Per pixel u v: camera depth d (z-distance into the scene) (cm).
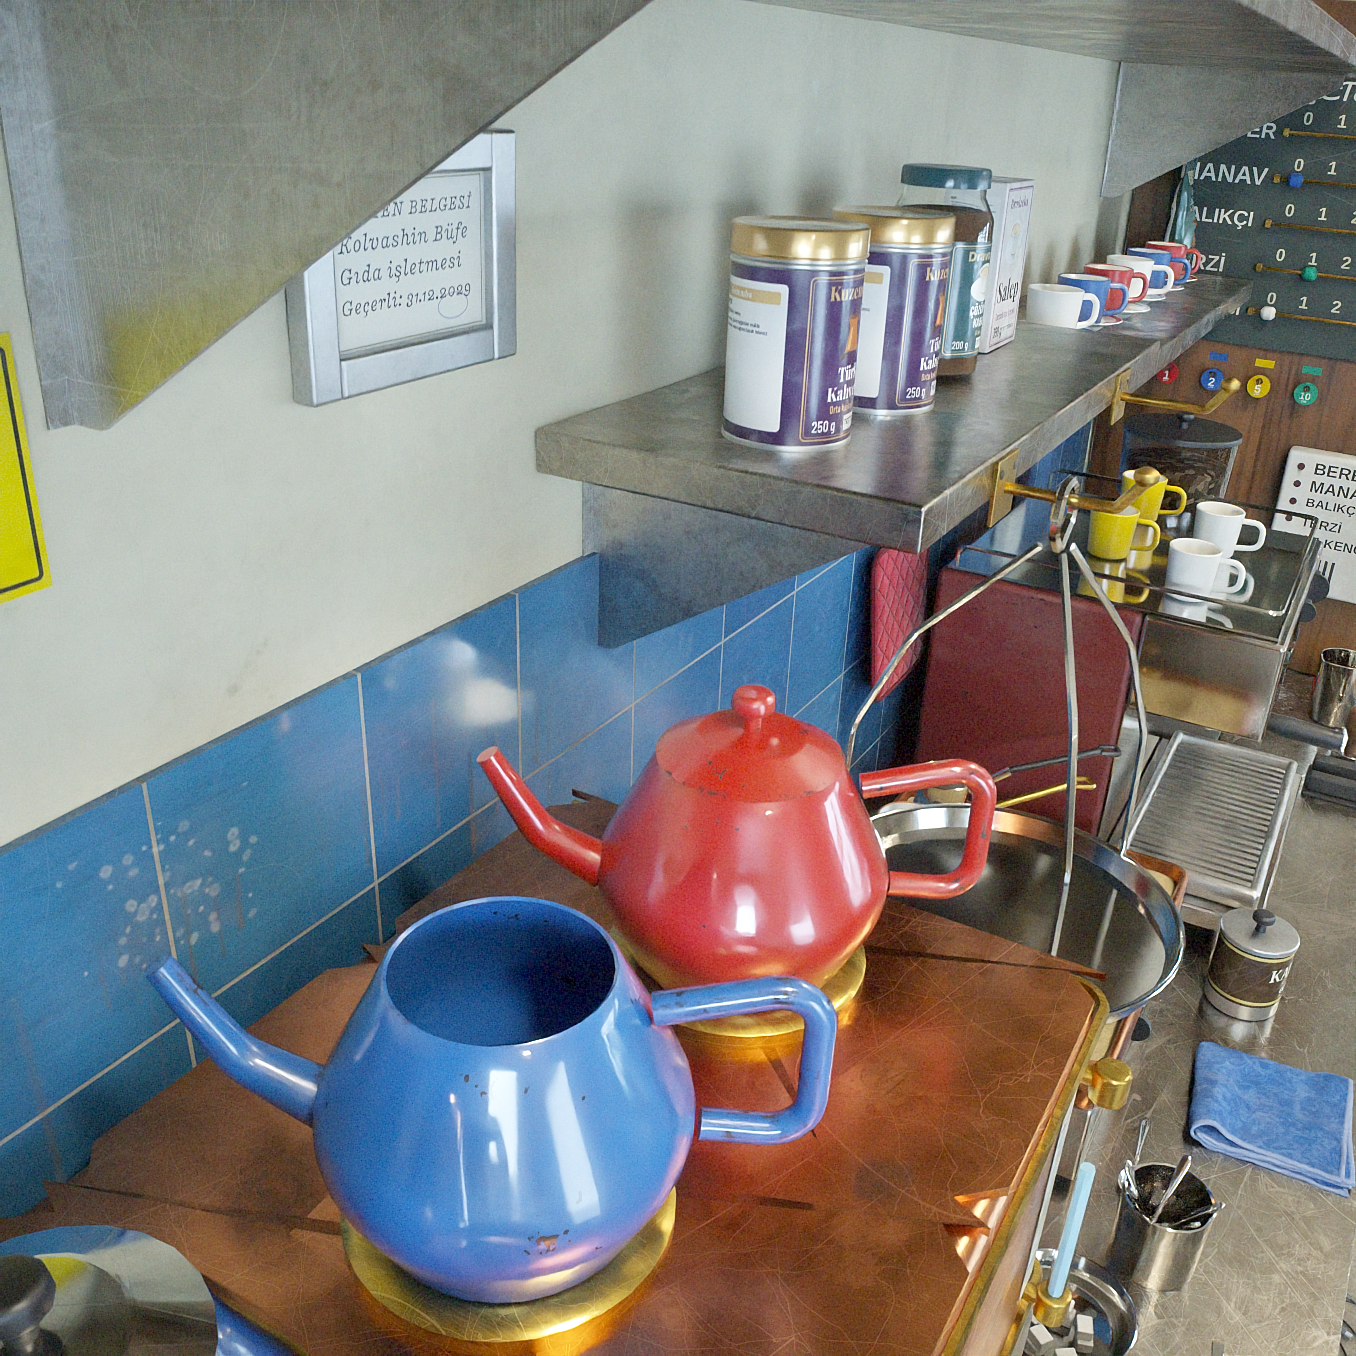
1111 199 203.5
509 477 81.7
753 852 62.3
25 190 48.6
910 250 84.4
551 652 89.8
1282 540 161.0
